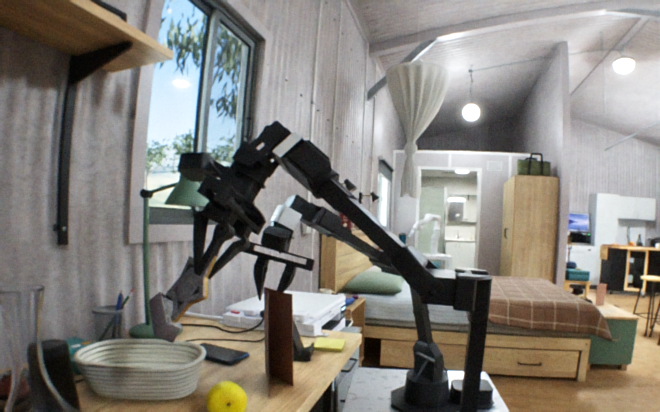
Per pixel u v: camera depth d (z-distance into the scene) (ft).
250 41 5.174
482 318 1.419
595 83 19.009
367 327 8.605
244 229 1.591
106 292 2.948
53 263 2.401
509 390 7.489
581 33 13.242
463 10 10.981
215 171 1.530
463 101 20.274
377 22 11.025
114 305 2.736
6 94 1.884
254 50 5.323
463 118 23.684
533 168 15.233
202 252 1.430
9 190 1.979
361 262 11.376
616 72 16.980
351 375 4.943
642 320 13.634
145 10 3.012
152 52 2.420
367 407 3.137
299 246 7.468
